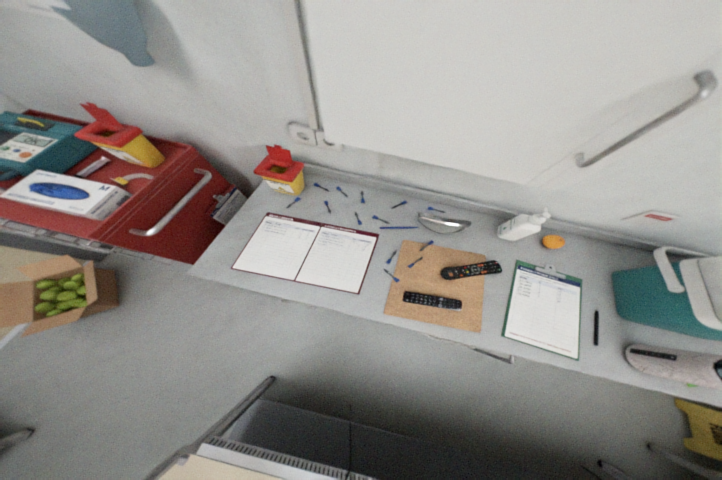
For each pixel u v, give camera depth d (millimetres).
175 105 747
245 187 1279
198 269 689
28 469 1049
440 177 780
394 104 335
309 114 628
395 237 794
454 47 250
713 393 640
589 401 1353
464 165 423
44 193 626
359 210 835
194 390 1231
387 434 1037
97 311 1348
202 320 1393
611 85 249
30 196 619
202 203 942
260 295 1489
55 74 741
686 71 224
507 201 820
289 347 1362
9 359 1232
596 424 1302
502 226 815
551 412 1312
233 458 611
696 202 620
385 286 710
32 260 1480
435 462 1005
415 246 779
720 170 516
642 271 703
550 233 854
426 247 780
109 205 656
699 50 208
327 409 1238
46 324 1145
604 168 585
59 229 646
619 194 659
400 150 425
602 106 272
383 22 244
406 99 323
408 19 236
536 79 261
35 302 1221
